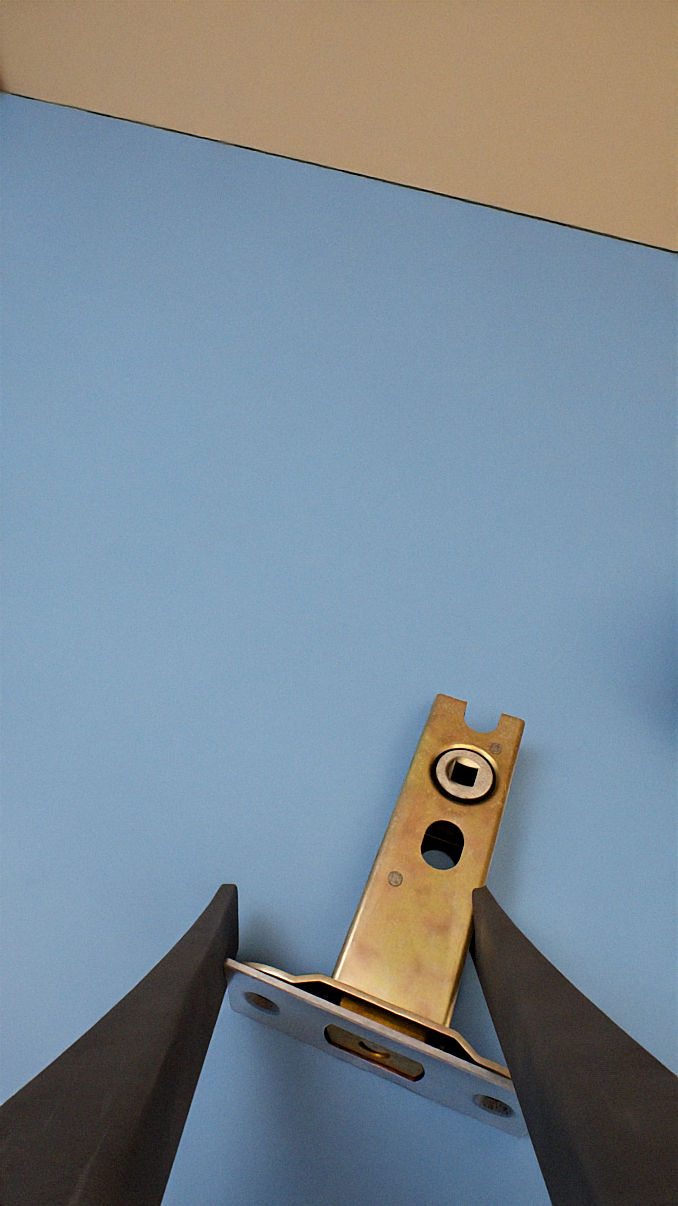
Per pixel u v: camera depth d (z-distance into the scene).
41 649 0.215
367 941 0.144
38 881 0.169
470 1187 0.132
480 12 0.399
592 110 0.398
